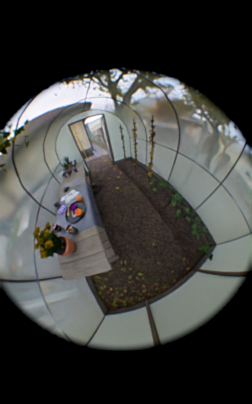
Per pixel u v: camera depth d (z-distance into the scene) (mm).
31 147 348
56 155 1377
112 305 642
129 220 1422
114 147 2014
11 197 237
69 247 478
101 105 637
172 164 1206
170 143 915
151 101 312
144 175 1900
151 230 1263
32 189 568
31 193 549
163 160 1345
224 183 403
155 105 362
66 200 925
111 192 1852
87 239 622
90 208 788
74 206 786
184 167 975
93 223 690
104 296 752
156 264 959
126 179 2031
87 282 798
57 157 1445
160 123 690
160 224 1287
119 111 864
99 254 545
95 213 808
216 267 328
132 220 1413
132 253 1119
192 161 760
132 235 1273
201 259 750
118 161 2506
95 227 672
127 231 1322
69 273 461
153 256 1037
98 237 621
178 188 1358
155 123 764
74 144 1433
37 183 668
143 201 1589
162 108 363
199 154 568
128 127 1485
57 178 1343
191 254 837
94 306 498
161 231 1221
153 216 1388
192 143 552
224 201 472
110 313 487
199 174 758
